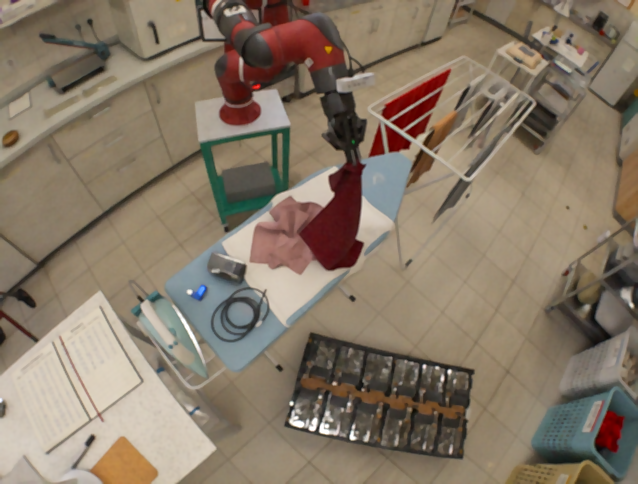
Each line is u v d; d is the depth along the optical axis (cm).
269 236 107.9
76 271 184.3
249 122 145.5
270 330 92.8
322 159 248.9
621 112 394.4
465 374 163.1
